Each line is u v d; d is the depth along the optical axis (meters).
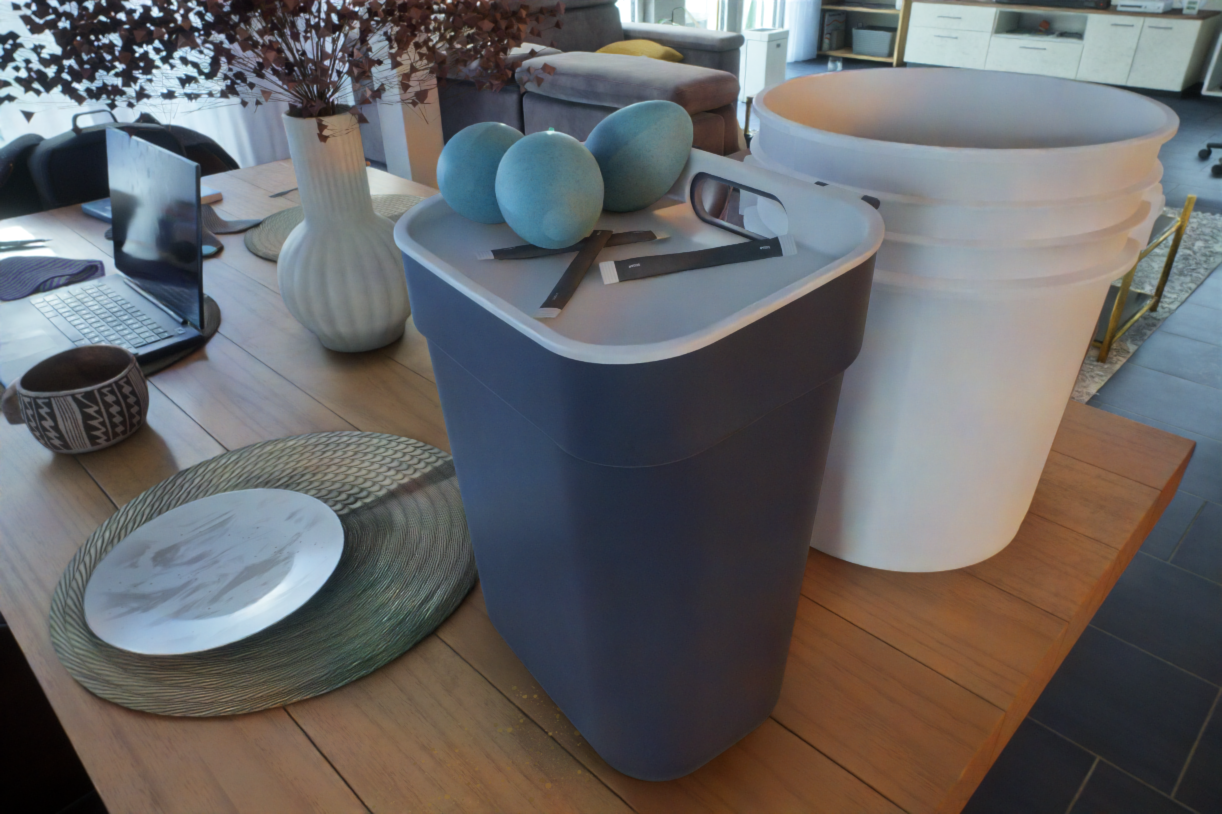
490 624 0.684
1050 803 1.356
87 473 0.879
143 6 0.751
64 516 0.817
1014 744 1.451
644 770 0.528
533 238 0.440
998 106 0.754
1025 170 0.528
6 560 0.764
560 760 0.574
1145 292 3.031
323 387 1.025
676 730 0.506
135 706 0.616
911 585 0.712
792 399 0.414
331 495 0.832
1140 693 1.537
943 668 0.635
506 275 0.447
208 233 1.465
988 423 0.638
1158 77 5.771
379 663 0.646
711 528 0.426
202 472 0.870
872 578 0.720
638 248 0.478
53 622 0.690
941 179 0.540
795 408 0.422
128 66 0.728
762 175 0.487
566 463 0.411
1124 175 0.551
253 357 1.098
